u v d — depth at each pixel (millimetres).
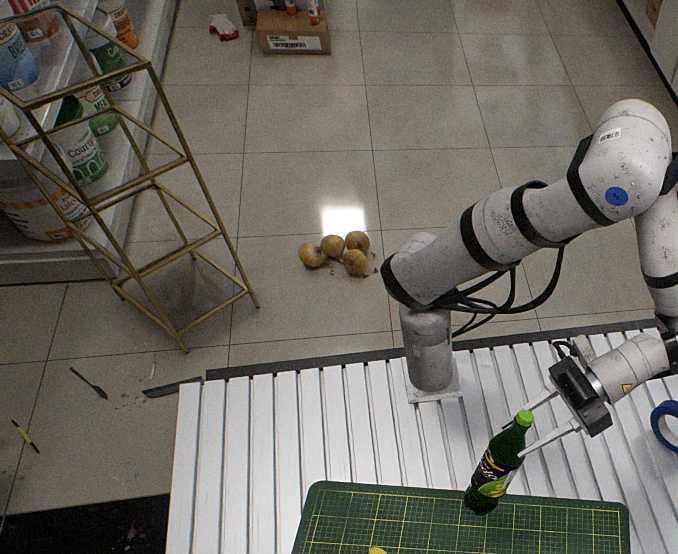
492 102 3172
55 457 1827
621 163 589
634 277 2568
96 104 2346
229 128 2791
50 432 1869
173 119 1593
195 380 2022
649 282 777
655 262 747
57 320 2098
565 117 3178
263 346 2142
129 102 2584
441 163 2837
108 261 2160
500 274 841
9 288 2148
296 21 3153
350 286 2346
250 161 2681
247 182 2603
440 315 994
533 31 3651
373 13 3537
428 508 1038
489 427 1160
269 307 2242
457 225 781
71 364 2010
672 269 748
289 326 2204
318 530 994
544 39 3613
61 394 1945
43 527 1711
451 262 811
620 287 2524
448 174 2798
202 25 3244
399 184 2717
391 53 3318
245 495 1015
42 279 2156
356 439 1098
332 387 1153
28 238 2104
